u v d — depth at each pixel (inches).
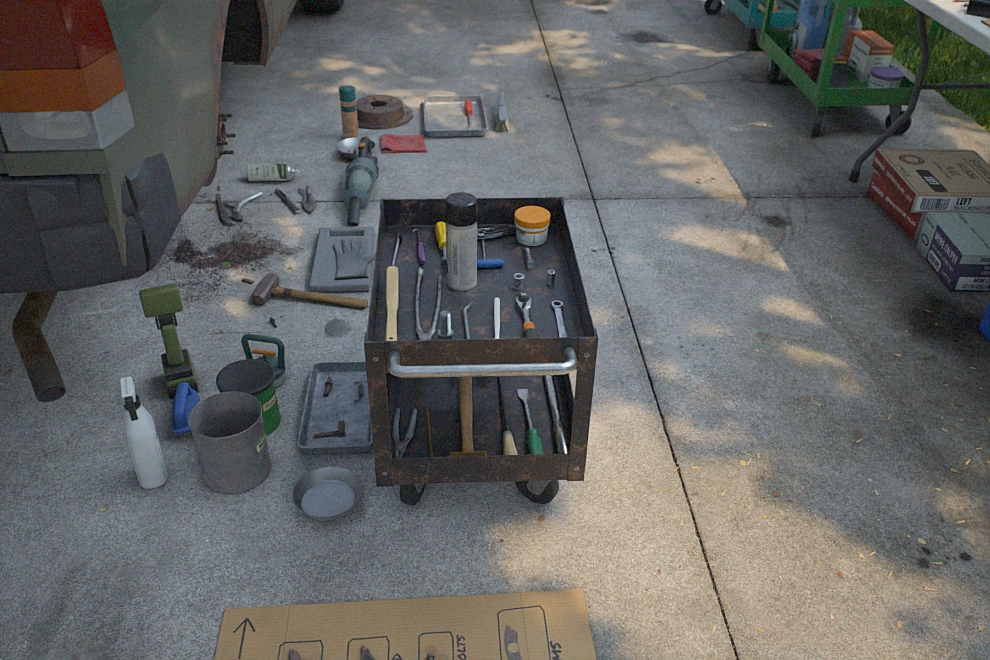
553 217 82.25
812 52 149.63
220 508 75.55
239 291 103.31
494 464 69.97
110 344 94.52
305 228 115.85
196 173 78.51
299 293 101.27
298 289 103.82
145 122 65.11
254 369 82.31
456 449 74.01
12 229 62.31
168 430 83.52
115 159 61.79
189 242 112.40
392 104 145.86
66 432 83.11
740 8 177.18
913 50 180.02
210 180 106.13
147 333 96.24
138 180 64.31
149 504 75.82
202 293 102.86
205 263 107.94
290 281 105.23
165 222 68.88
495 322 68.46
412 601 67.68
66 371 90.63
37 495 76.51
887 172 119.98
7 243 62.72
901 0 130.40
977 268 103.39
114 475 78.60
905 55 175.39
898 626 66.65
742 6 175.98
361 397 87.61
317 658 63.55
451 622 66.18
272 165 125.65
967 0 102.08
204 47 79.14
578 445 69.09
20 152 60.07
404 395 79.69
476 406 78.57
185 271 106.66
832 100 138.91
